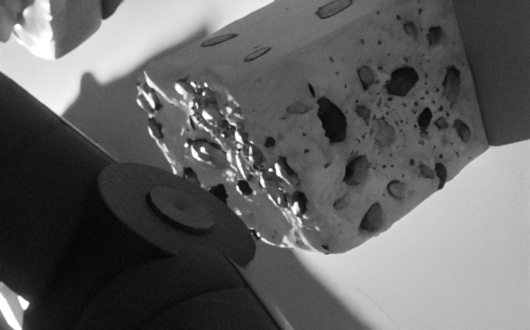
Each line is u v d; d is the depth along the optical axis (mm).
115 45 381
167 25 323
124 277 72
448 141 191
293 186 166
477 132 199
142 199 78
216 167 186
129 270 72
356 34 175
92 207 76
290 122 165
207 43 199
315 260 314
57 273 77
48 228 76
